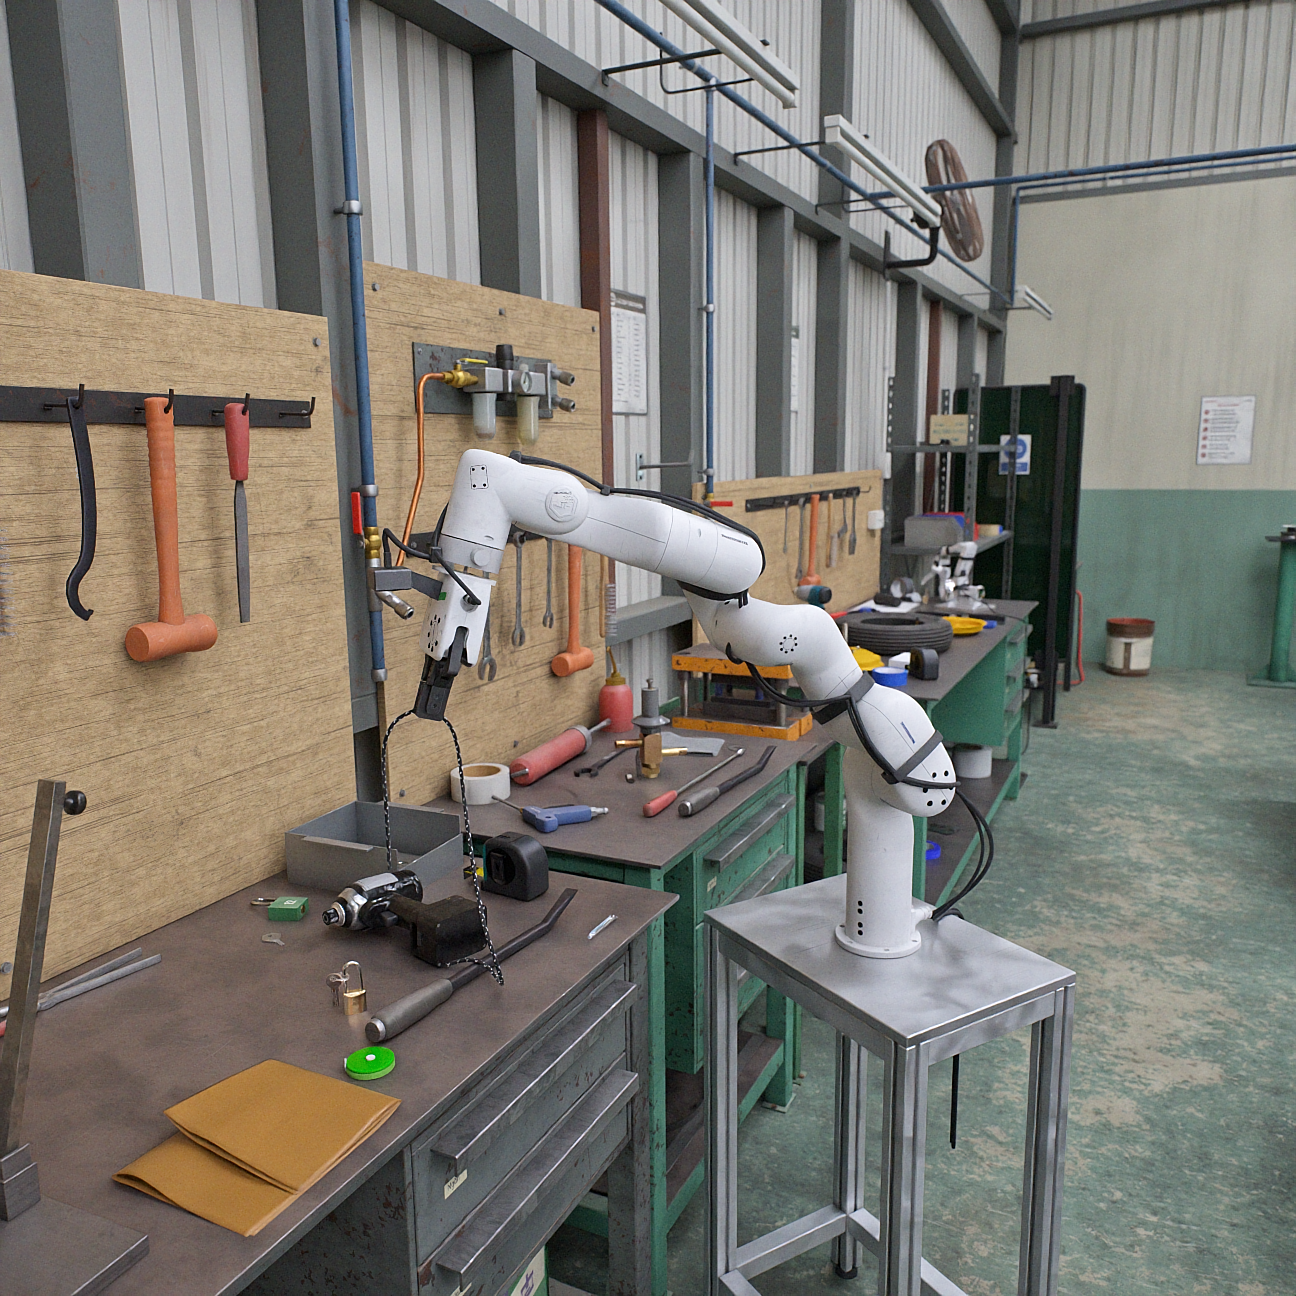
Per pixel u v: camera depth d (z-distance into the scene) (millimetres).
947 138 6053
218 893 1600
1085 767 5177
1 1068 929
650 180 2926
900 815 1585
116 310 1386
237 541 1533
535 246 2271
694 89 2661
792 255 3656
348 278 1787
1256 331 6970
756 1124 2465
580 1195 1476
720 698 2692
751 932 1669
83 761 1388
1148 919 3511
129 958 1414
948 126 6042
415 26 2046
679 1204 1993
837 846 2823
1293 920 3496
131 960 1417
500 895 1610
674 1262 2050
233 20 1673
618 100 2539
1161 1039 2803
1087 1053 2741
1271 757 5314
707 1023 1770
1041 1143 1569
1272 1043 2781
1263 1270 2021
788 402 3723
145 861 1483
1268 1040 2795
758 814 2207
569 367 2387
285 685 1691
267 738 1665
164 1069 1165
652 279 2977
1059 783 4935
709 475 3068
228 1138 1014
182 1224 931
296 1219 935
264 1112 1053
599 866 1819
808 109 3989
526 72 2199
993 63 7046
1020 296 5795
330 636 1772
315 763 1761
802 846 2546
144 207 1556
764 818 2182
